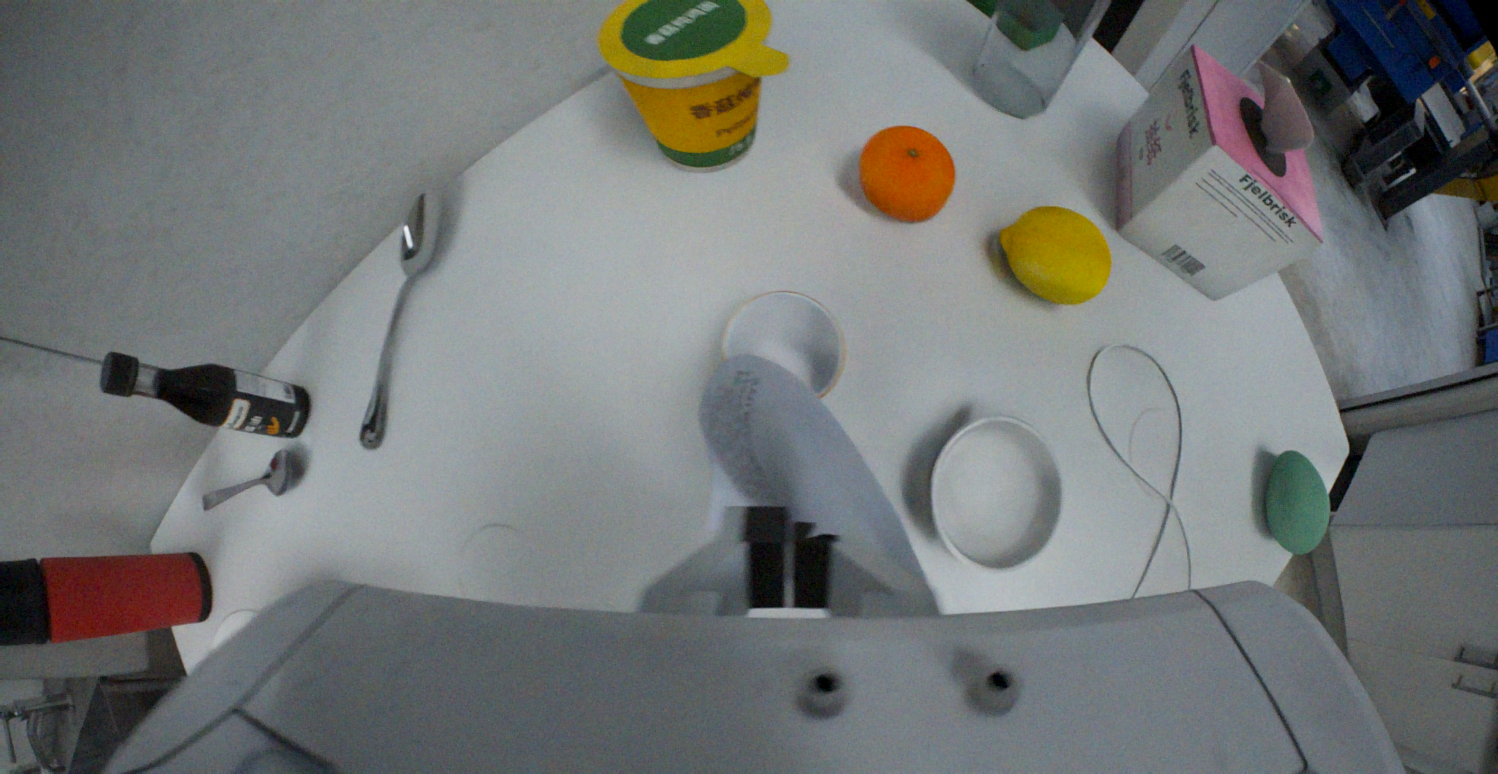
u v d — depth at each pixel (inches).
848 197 11.48
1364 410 22.72
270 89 7.15
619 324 12.24
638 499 11.88
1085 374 10.19
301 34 6.50
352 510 13.36
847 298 11.35
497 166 13.31
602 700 2.28
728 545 3.96
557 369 12.44
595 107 12.90
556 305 12.57
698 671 2.39
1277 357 8.69
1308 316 29.05
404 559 12.91
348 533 13.34
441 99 10.82
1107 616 2.17
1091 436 10.09
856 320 11.29
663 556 11.70
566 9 10.14
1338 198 25.74
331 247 12.85
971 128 10.98
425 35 8.67
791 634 2.56
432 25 8.52
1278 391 8.66
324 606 3.05
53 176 3.85
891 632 2.45
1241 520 8.90
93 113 3.81
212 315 11.24
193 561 14.21
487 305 12.94
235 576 14.39
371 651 2.64
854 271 11.36
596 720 2.18
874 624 2.55
